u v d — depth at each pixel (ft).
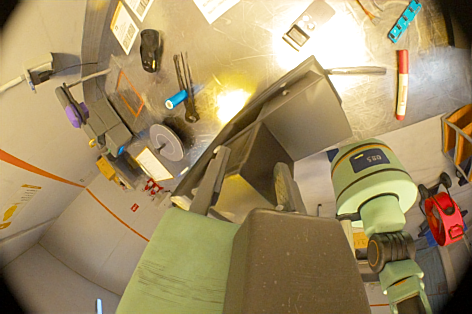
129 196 9.413
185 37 0.733
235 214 0.540
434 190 1.941
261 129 0.531
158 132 1.330
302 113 0.474
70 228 4.904
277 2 0.445
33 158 1.098
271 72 0.727
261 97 0.804
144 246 8.890
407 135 2.071
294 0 0.408
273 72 0.723
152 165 2.279
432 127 1.447
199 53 0.791
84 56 0.878
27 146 0.845
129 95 1.332
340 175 1.481
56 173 2.269
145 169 2.609
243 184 0.368
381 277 0.490
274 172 0.425
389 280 0.383
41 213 2.210
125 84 1.236
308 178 4.632
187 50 0.798
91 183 7.177
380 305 3.476
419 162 2.125
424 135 1.711
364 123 0.650
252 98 0.886
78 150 2.859
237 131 0.965
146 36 0.741
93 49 0.915
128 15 0.661
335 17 0.383
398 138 2.282
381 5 0.209
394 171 0.840
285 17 0.489
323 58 0.554
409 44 0.238
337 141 0.479
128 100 1.399
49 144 1.435
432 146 1.632
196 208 0.209
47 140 1.321
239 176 0.350
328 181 4.334
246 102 0.922
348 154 1.464
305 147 0.563
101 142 1.748
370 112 0.591
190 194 0.549
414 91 0.353
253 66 0.742
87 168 4.721
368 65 0.450
